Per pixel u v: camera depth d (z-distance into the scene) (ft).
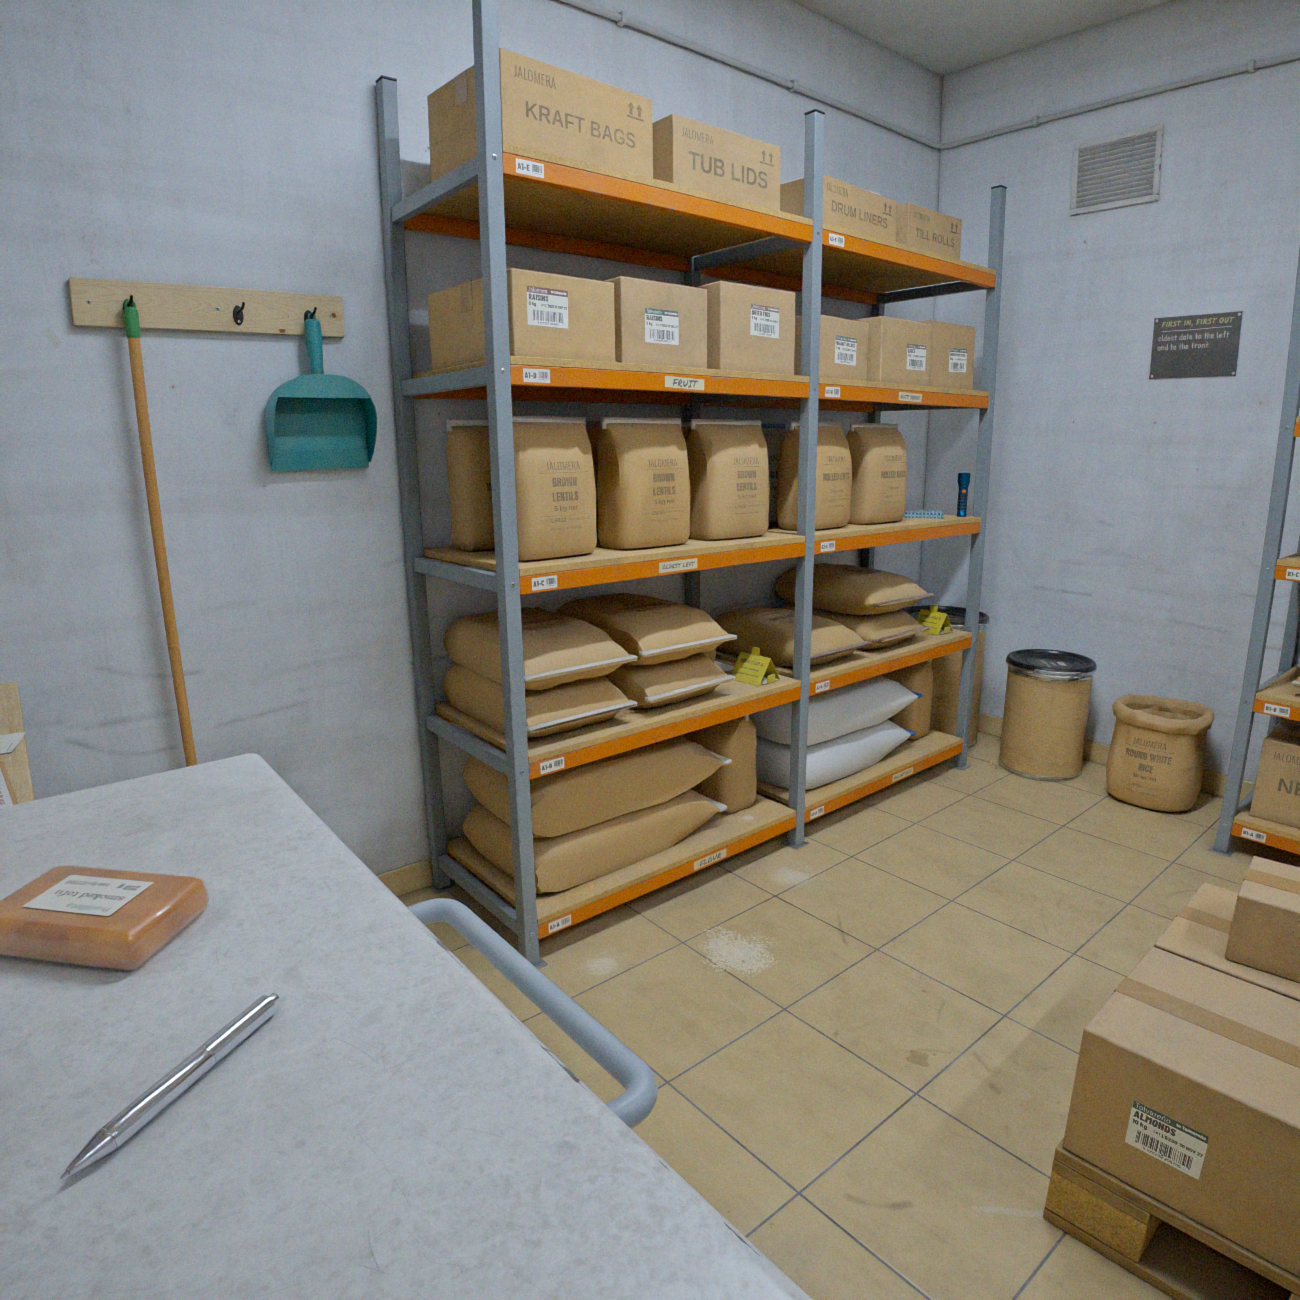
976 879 7.408
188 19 5.075
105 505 5.327
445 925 6.789
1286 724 7.825
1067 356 9.566
